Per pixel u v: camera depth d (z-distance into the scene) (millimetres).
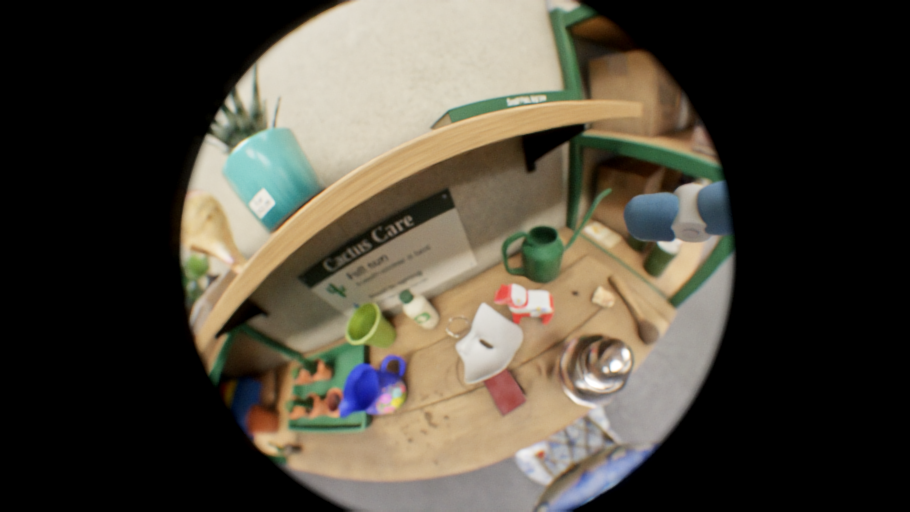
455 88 206
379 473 151
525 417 197
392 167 97
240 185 76
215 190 115
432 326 392
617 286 278
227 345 182
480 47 165
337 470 145
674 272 237
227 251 97
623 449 71
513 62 191
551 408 193
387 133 221
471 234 403
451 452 180
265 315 297
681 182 381
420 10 101
